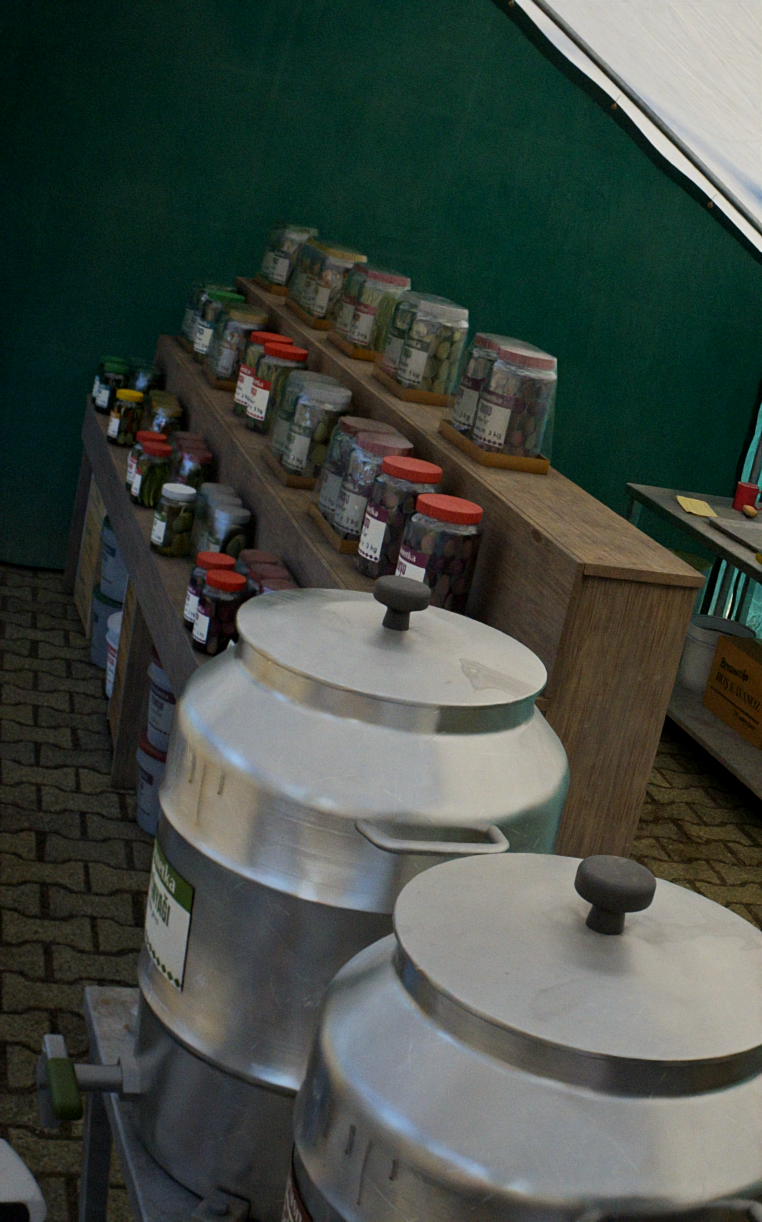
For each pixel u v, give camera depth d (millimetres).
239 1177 1048
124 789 4093
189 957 1037
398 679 1031
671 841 4807
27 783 3947
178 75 5293
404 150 5792
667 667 2852
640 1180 690
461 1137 686
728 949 810
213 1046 1034
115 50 5152
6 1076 2723
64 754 4182
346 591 1196
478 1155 681
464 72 5782
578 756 2820
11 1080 2712
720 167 6197
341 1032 744
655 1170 695
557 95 5988
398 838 1001
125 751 4065
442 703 1023
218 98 5387
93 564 5112
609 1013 718
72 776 4068
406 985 745
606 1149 692
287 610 1098
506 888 808
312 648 1040
